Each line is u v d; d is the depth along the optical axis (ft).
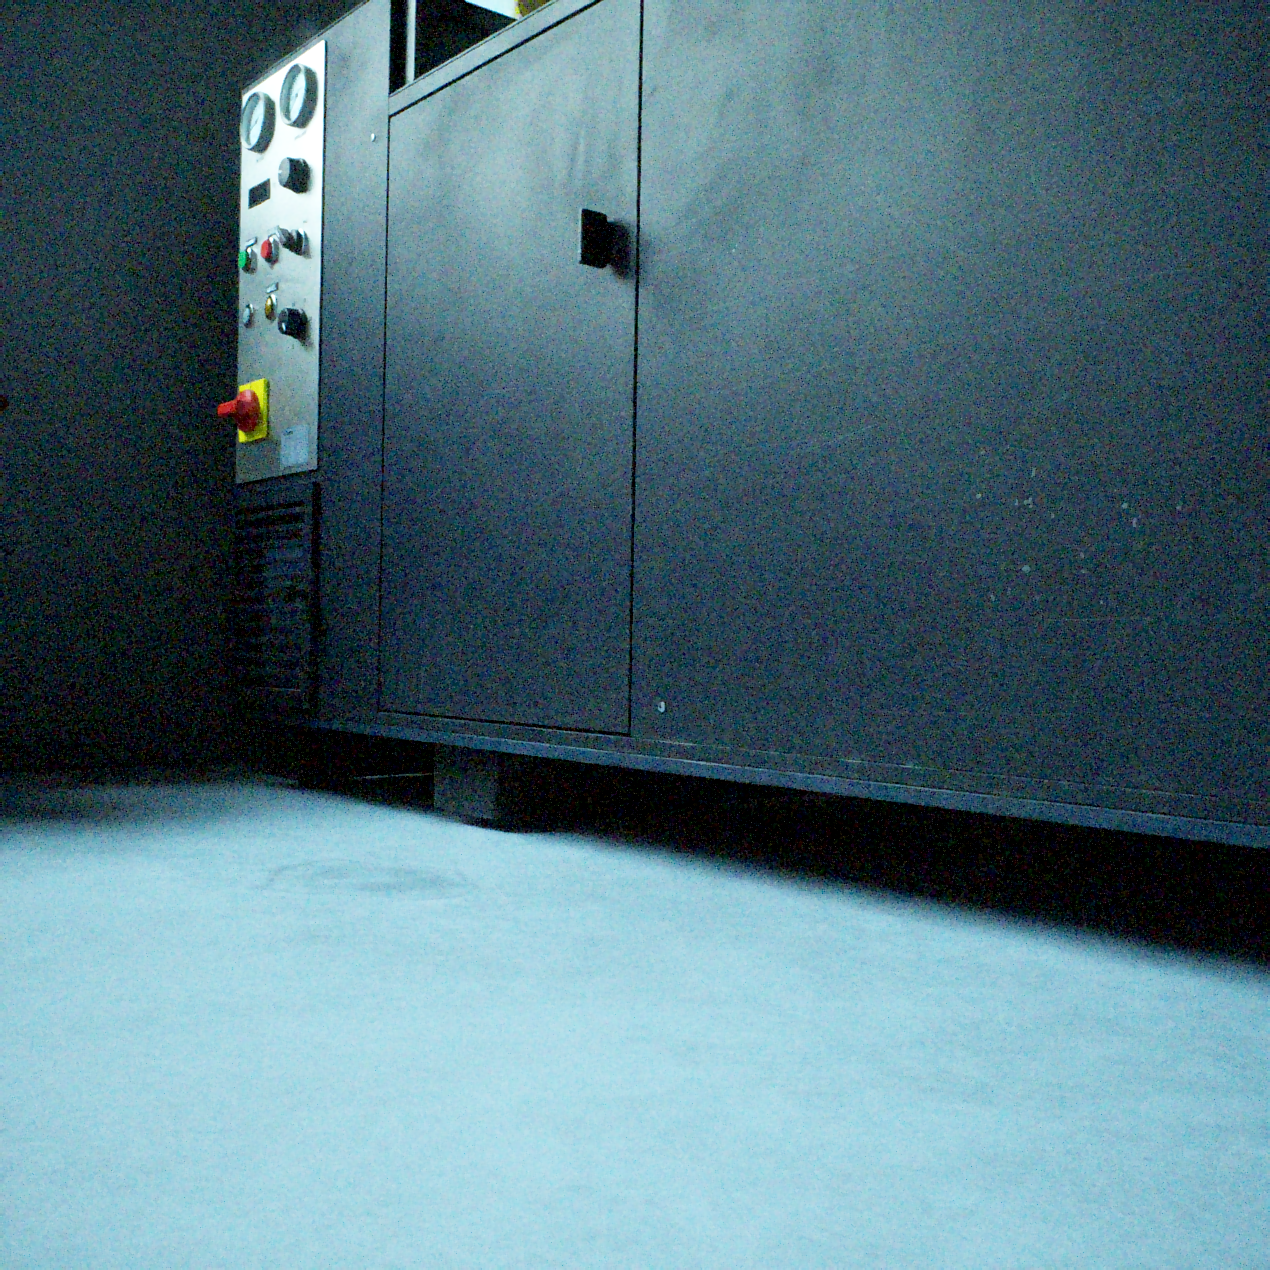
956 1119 1.738
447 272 4.312
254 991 2.302
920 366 2.881
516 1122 1.699
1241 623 2.345
